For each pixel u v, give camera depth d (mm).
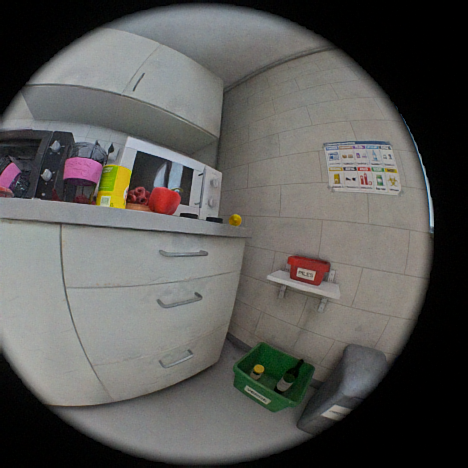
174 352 391
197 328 447
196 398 390
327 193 499
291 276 523
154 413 260
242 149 939
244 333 812
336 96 301
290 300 618
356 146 322
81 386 158
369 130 227
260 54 477
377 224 291
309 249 575
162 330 355
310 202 576
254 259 836
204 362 513
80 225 213
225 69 758
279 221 721
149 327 327
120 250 272
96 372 208
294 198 649
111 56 212
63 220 170
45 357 114
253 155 862
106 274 254
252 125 852
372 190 299
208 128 664
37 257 150
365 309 283
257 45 382
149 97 426
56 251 180
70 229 199
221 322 535
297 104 535
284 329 604
